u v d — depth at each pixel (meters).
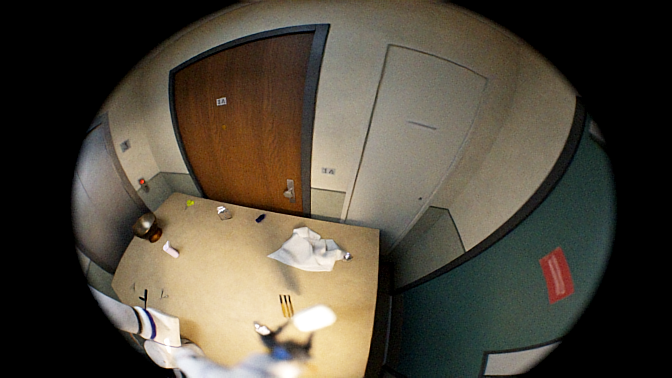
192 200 0.984
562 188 0.194
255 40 0.241
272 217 0.988
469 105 0.435
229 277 0.626
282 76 0.441
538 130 0.245
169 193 1.112
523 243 0.350
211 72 0.346
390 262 1.652
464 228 0.736
